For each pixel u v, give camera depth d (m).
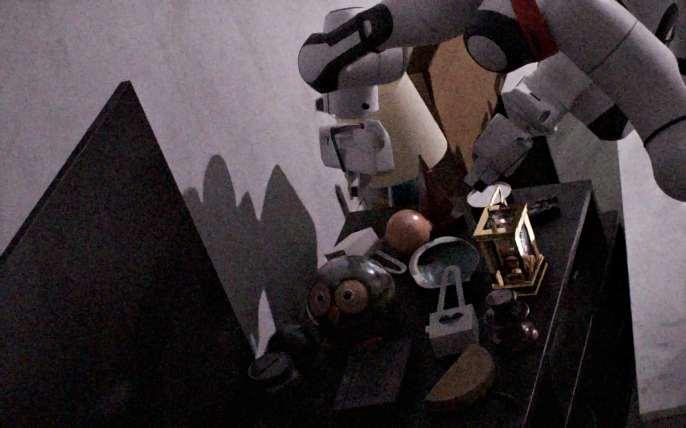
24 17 2.590
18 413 2.409
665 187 2.626
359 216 3.368
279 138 3.347
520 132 2.907
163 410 2.764
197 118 3.053
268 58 3.348
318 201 3.475
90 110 2.730
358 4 3.800
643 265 3.066
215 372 2.935
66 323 2.550
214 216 3.064
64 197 2.594
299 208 3.389
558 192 3.216
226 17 3.206
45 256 2.526
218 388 2.936
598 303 3.160
